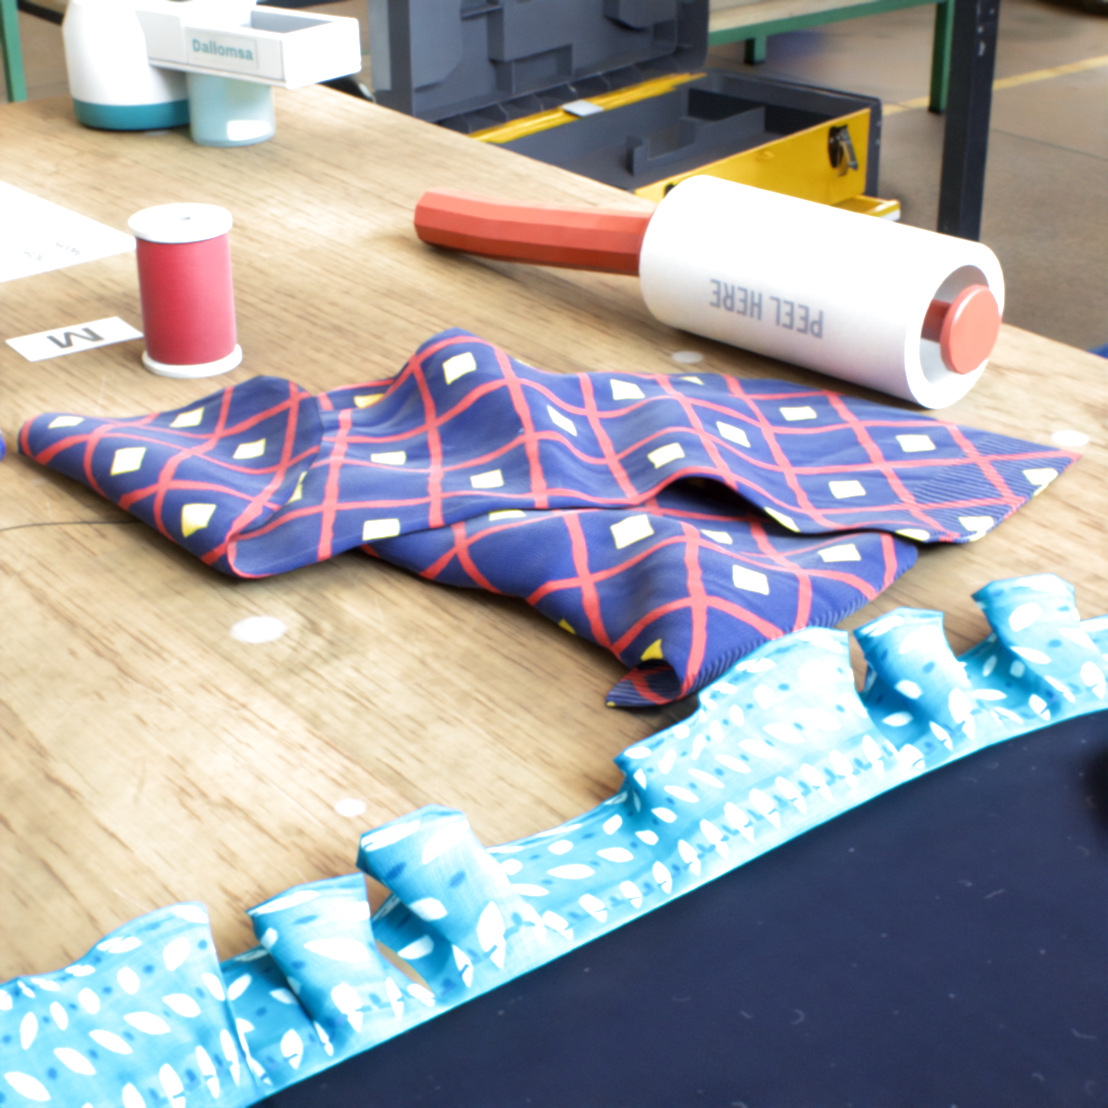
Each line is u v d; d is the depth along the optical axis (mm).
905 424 589
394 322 676
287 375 634
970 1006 361
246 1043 352
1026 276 3171
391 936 381
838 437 581
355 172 832
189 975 349
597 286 706
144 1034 341
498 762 435
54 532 537
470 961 368
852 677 440
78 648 481
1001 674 464
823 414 597
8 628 490
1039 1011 360
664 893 391
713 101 2708
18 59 3399
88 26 869
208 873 400
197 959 351
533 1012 360
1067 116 4016
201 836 412
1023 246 3302
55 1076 334
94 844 409
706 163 2541
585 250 680
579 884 393
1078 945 376
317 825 415
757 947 376
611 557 489
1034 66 4384
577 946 376
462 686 464
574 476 531
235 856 405
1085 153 3781
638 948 376
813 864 399
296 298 697
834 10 3764
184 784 429
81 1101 332
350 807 421
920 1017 359
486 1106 339
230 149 864
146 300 628
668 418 559
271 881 398
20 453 574
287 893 368
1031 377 628
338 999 355
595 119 2578
